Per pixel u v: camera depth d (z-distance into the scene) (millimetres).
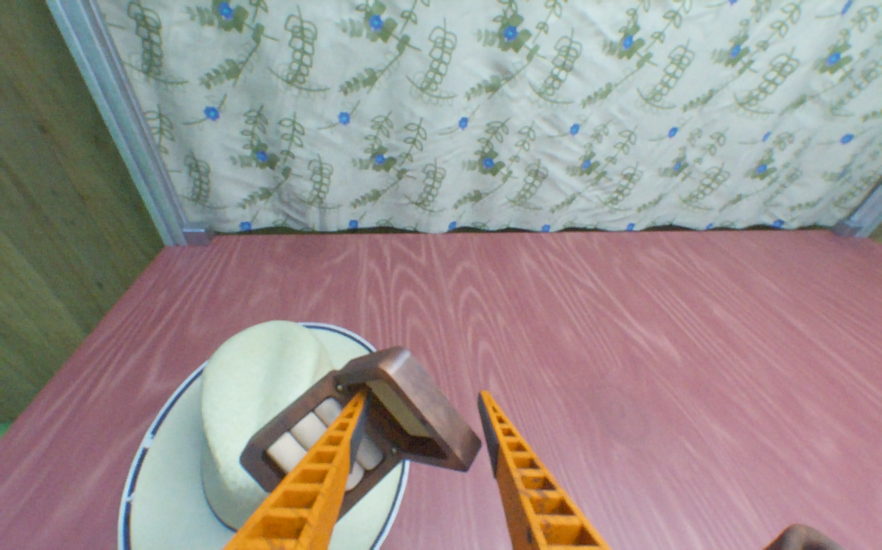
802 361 562
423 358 513
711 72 673
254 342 375
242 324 541
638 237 847
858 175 885
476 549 337
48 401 423
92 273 852
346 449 122
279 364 347
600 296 657
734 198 875
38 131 654
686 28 621
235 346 361
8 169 688
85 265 836
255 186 708
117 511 341
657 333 589
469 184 769
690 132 748
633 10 599
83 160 693
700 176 833
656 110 703
